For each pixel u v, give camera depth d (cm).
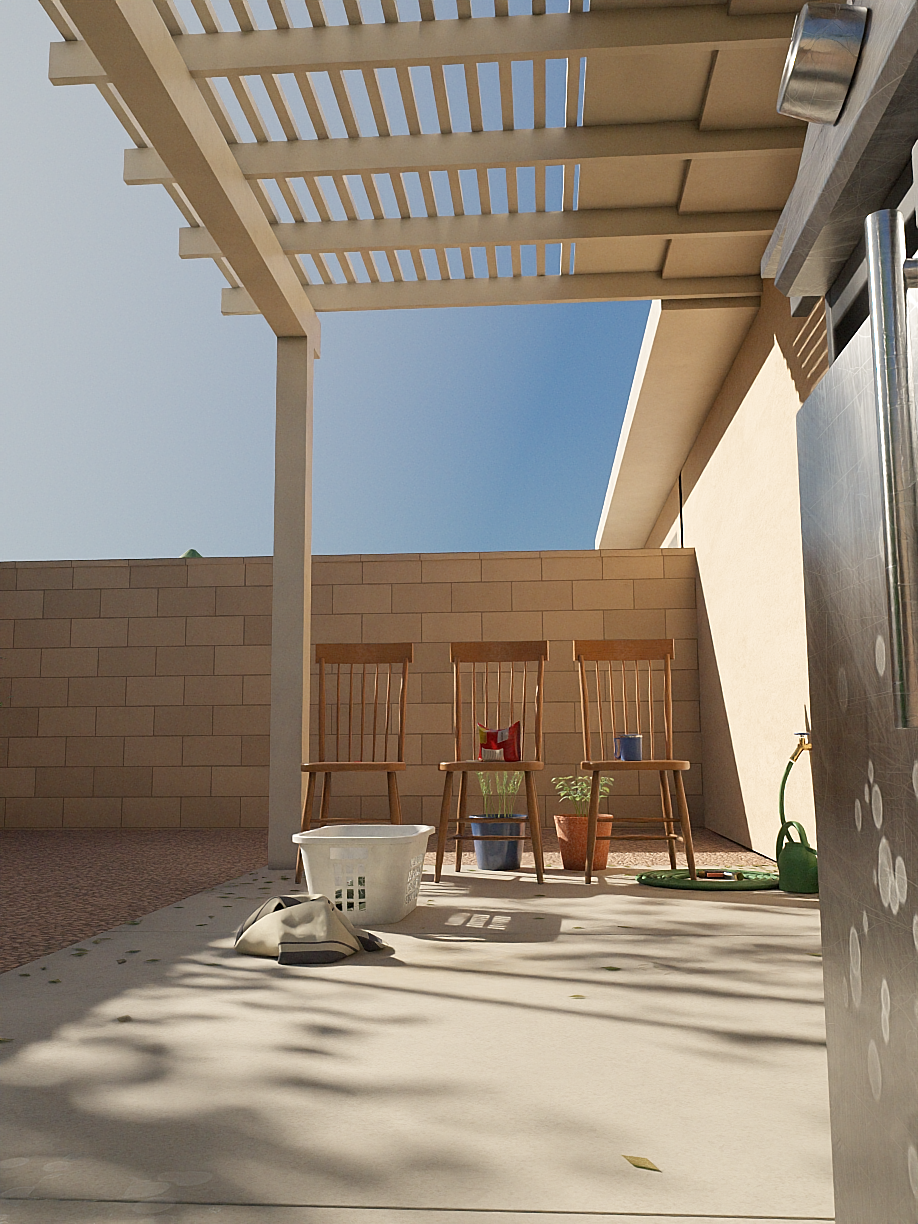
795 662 441.7
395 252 481.2
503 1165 130.2
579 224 440.2
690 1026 195.1
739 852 539.3
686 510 764.8
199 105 340.1
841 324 63.5
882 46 45.9
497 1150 135.1
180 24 329.3
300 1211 117.5
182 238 452.8
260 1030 194.3
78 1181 126.1
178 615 747.8
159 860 517.5
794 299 92.9
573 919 320.1
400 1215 116.3
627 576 727.7
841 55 51.9
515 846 454.7
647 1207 117.9
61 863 506.3
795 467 436.0
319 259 483.8
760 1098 154.6
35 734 744.3
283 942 256.4
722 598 618.1
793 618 443.9
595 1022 198.5
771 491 482.1
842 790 56.1
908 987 46.3
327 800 450.0
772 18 317.8
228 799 728.2
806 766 426.0
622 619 724.1
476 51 323.6
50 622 754.2
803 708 429.3
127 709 741.7
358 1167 129.8
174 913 337.2
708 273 491.3
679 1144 136.7
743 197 423.9
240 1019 202.4
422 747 722.9
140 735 738.6
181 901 364.5
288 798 466.2
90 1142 138.8
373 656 471.0
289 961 254.5
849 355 53.5
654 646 461.3
